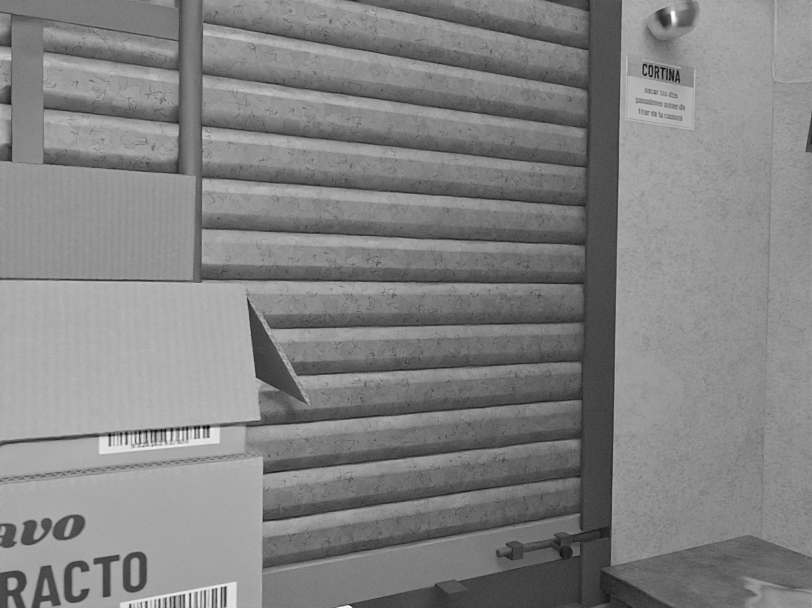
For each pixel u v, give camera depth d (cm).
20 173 67.0
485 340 126.2
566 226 133.7
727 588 129.2
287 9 107.8
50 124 93.7
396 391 118.4
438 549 122.7
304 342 110.7
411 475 120.2
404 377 119.4
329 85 111.9
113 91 97.1
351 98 113.6
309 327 112.5
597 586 137.8
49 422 45.8
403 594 119.8
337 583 114.2
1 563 49.0
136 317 51.0
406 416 120.1
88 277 71.1
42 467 49.9
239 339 53.6
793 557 144.4
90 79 95.7
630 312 147.8
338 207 112.6
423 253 119.9
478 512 126.6
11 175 66.7
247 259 106.2
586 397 135.1
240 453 56.3
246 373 52.8
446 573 123.6
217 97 103.5
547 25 130.2
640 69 146.7
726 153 159.5
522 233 129.5
